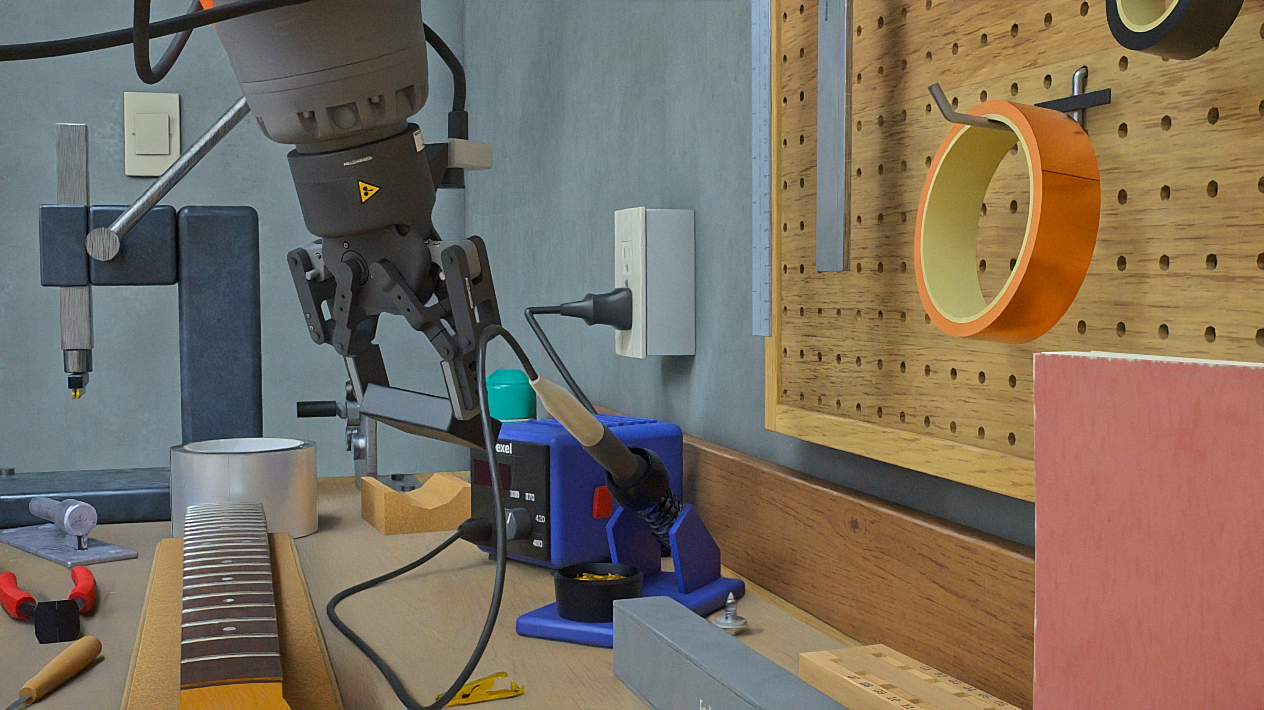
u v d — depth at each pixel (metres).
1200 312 0.488
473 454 0.996
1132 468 0.429
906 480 0.752
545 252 1.563
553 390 0.739
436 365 2.060
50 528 1.114
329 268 0.807
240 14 0.660
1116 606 0.437
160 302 1.943
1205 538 0.406
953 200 0.578
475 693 0.665
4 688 0.690
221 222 1.207
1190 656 0.412
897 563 0.726
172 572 0.910
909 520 0.713
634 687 0.678
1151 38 0.436
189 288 1.202
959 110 0.644
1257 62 0.457
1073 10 0.556
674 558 0.835
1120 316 0.532
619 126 1.269
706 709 0.587
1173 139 0.499
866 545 0.761
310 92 0.713
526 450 0.948
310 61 0.706
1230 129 0.471
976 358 0.634
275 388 1.994
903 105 0.696
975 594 0.651
